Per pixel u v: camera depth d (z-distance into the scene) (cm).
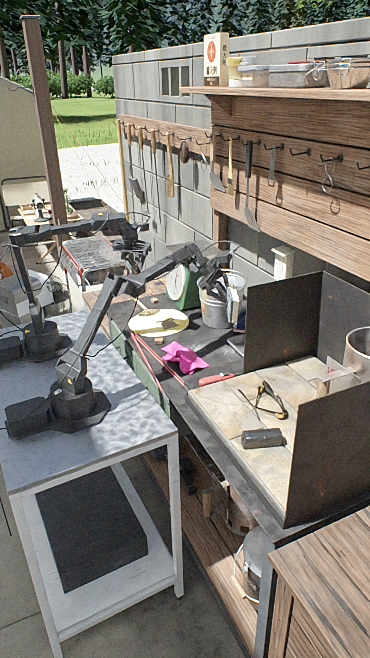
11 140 538.1
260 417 127.3
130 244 162.8
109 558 158.5
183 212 247.3
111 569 161.4
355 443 98.4
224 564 156.5
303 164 140.6
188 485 182.9
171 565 164.0
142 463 227.9
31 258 489.9
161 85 238.1
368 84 122.0
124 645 155.0
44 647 155.0
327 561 94.1
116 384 150.7
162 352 166.8
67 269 298.7
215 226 204.9
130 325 184.9
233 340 169.9
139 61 258.0
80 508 174.2
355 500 107.4
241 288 174.1
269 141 153.4
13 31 3708.1
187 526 170.1
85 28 4242.9
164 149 252.2
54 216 434.6
